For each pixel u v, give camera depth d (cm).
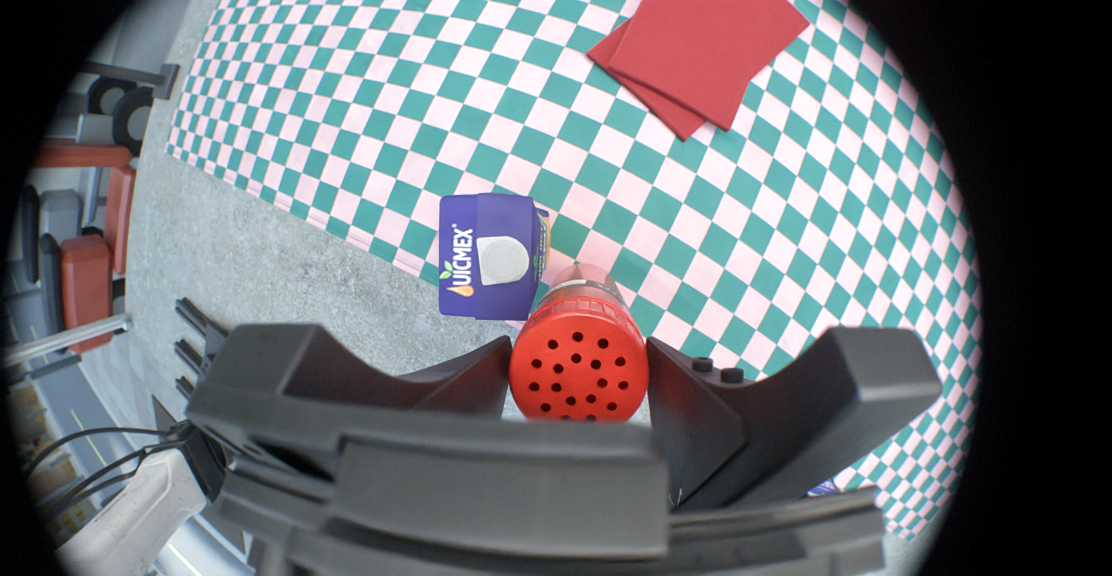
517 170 27.5
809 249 22.8
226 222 36.0
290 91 29.7
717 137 22.7
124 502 16.8
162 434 29.6
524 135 26.6
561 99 25.0
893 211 18.8
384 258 32.1
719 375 8.1
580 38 23.0
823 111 18.8
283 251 34.7
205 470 28.1
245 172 33.5
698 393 7.9
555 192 27.3
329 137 30.2
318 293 34.9
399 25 25.6
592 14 22.0
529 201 12.8
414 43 25.9
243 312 38.5
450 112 27.3
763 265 24.4
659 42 20.0
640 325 28.4
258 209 34.3
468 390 10.3
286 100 30.1
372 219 31.4
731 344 26.8
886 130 16.8
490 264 12.9
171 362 46.9
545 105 25.5
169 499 20.9
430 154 28.7
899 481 23.8
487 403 12.2
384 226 31.3
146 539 16.2
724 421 6.2
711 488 6.7
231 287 38.1
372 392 5.8
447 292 14.3
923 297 19.3
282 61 28.9
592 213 27.1
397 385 6.6
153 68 130.3
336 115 29.4
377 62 27.1
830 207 21.1
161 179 37.9
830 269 22.5
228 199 35.1
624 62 21.3
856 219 20.5
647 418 30.3
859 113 17.4
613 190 26.2
